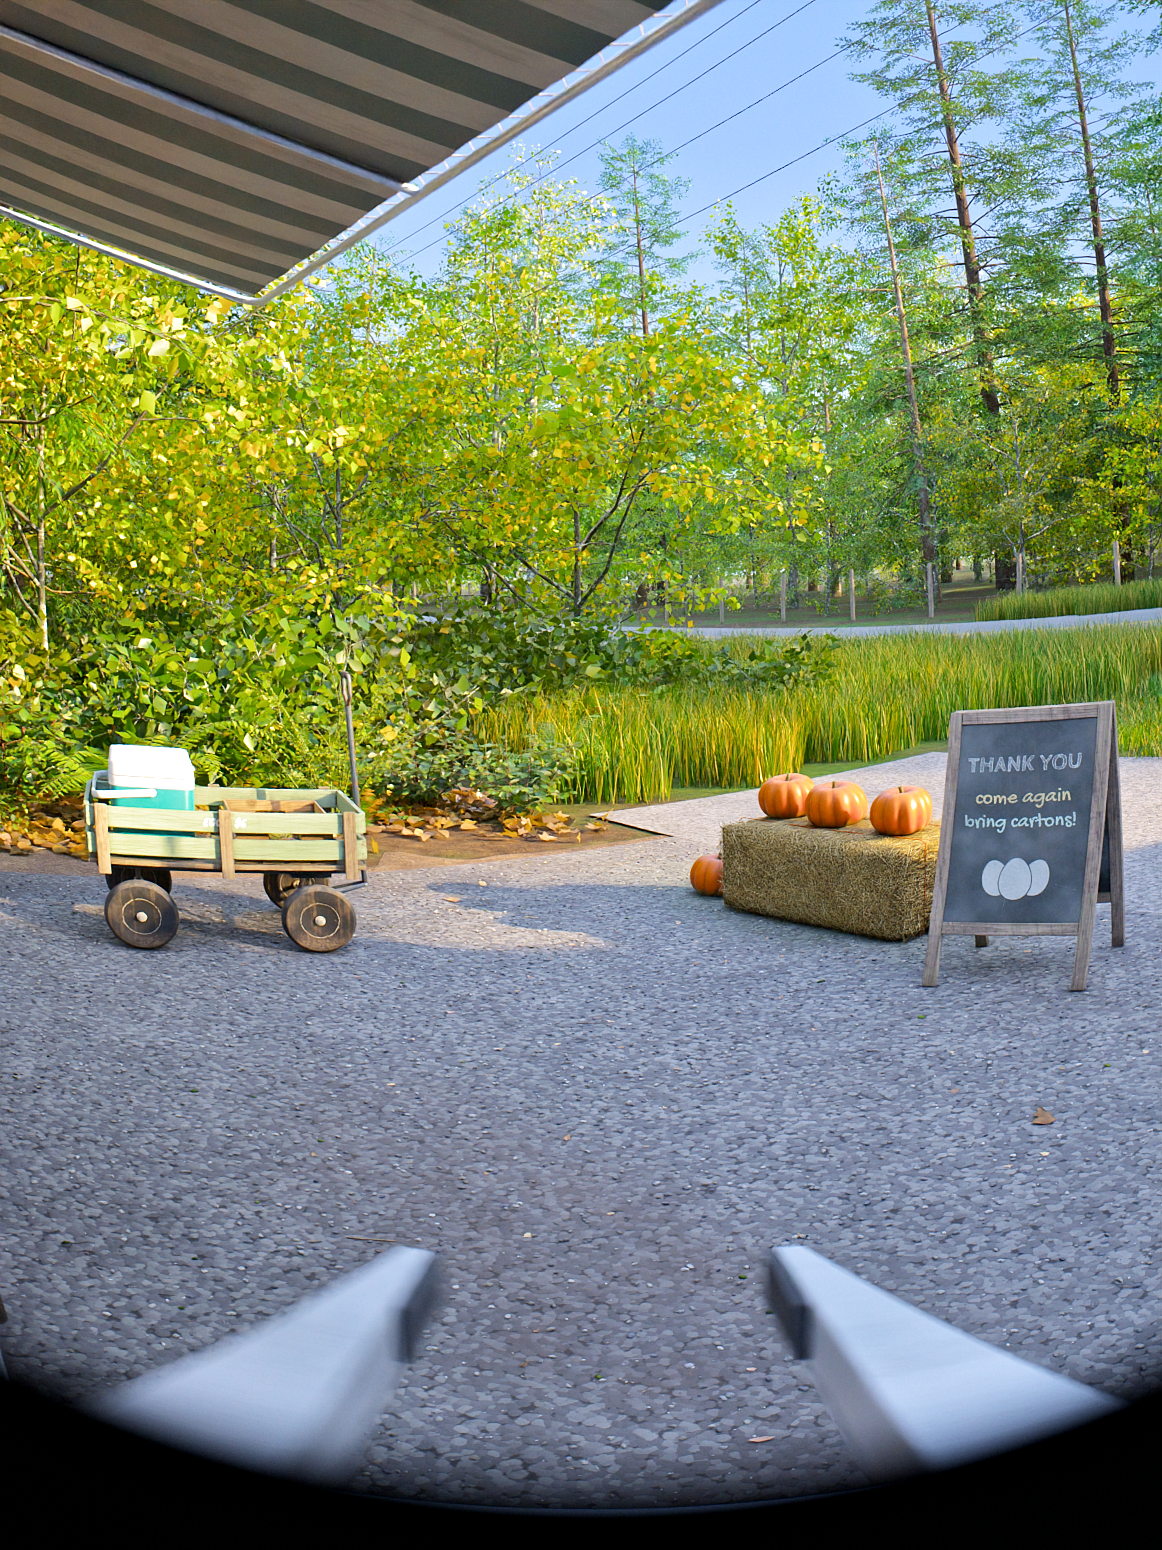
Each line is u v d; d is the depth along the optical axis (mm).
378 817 5803
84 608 9270
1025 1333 1022
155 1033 2436
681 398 10487
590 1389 1017
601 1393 1005
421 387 12679
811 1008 2794
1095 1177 1504
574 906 4086
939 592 34611
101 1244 1295
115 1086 2039
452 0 1476
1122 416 27026
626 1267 1419
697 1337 1164
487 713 8278
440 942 3574
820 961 3226
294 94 1778
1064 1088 1964
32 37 1744
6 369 7905
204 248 2487
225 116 1878
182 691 5804
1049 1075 2057
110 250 2632
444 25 1527
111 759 3444
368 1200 1656
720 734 6929
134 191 2244
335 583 9715
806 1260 113
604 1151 1936
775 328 41837
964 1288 1208
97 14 1645
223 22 1604
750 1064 2411
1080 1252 1237
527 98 1689
